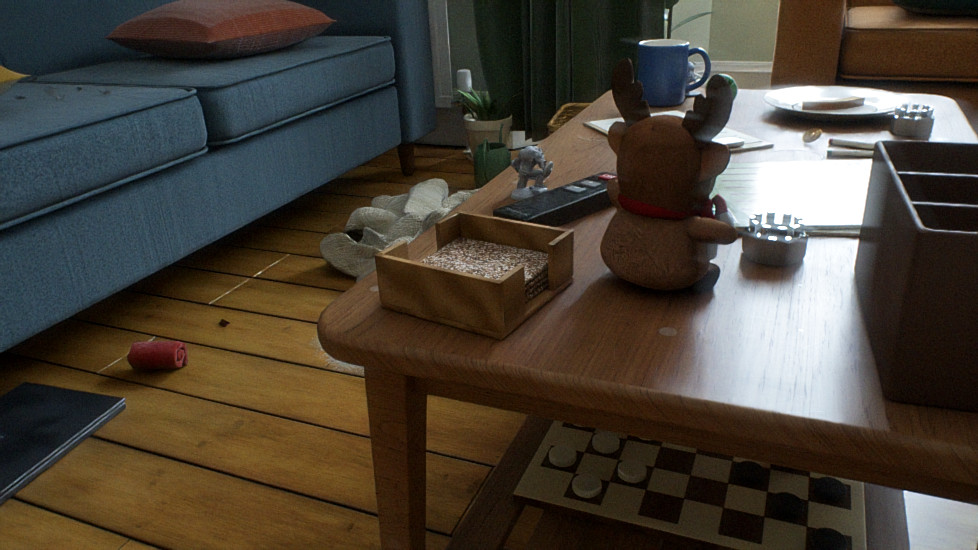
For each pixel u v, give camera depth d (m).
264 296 1.626
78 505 1.037
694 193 0.556
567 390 0.496
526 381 0.506
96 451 1.147
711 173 0.541
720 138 1.003
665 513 0.739
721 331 0.541
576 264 0.662
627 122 0.597
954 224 0.461
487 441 1.122
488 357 0.523
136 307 1.607
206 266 1.796
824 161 0.876
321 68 1.792
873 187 0.562
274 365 1.356
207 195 1.524
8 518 1.019
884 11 1.991
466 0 2.490
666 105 1.212
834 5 1.780
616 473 0.797
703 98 0.531
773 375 0.485
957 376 0.433
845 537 0.699
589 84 2.293
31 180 1.151
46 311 1.223
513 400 0.595
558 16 2.212
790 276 0.618
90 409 1.217
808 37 1.828
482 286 0.534
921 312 0.425
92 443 1.167
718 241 0.547
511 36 2.393
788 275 0.620
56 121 1.222
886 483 0.499
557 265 0.597
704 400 0.465
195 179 1.488
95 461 1.125
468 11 2.503
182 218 1.469
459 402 1.220
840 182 0.804
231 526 0.984
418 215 1.734
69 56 1.826
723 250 0.674
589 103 2.223
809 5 1.800
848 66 1.835
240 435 1.167
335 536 0.958
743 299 0.585
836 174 0.829
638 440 0.846
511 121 2.433
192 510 1.016
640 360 0.510
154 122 1.354
